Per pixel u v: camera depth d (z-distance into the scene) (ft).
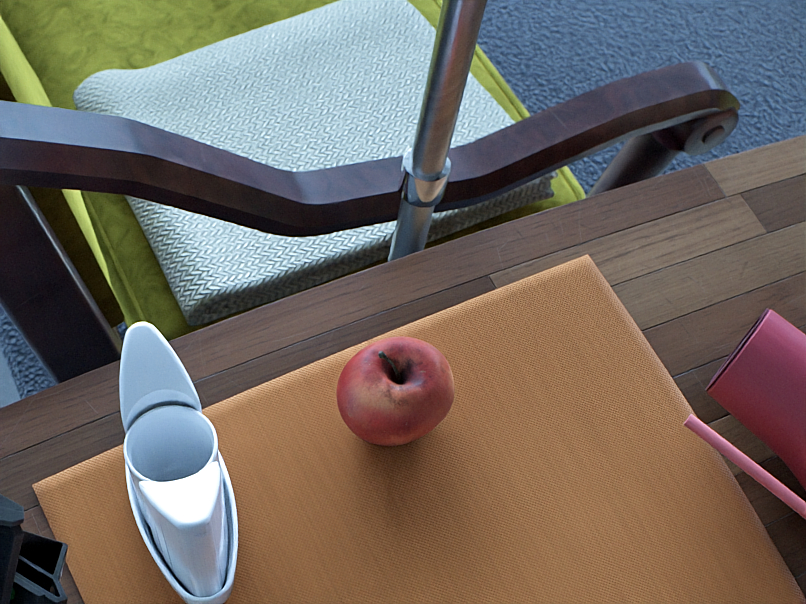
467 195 2.768
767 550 2.014
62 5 3.778
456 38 1.815
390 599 1.975
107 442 2.066
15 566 1.259
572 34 5.564
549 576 1.993
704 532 2.022
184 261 3.267
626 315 2.164
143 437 1.848
